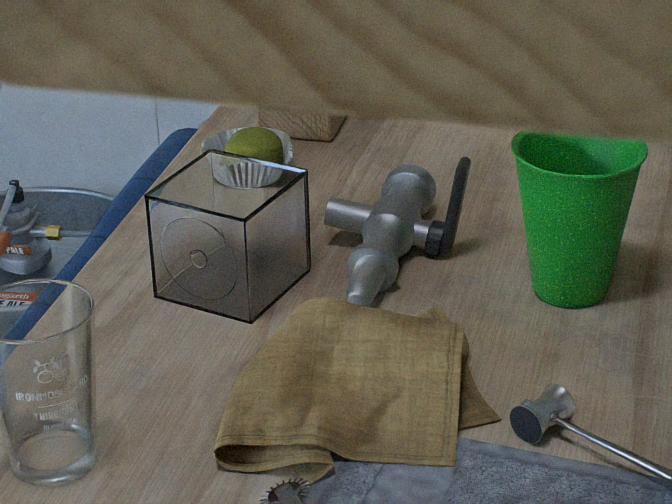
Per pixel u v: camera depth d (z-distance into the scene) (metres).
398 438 0.818
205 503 0.781
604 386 0.869
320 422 0.813
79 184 2.286
